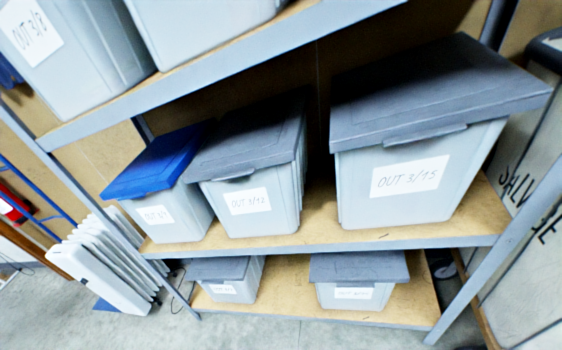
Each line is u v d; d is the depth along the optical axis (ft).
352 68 2.078
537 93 1.013
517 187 1.735
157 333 4.476
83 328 5.360
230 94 2.488
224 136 2.069
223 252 2.438
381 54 1.963
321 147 2.678
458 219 1.670
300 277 3.550
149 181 2.042
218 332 4.005
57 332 5.613
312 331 3.440
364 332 3.179
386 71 1.708
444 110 1.165
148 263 3.046
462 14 1.696
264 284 3.710
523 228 1.420
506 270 1.893
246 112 2.286
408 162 1.408
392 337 3.021
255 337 3.702
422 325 2.574
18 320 6.607
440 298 3.111
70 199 4.708
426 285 2.825
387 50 1.935
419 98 1.309
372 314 2.835
